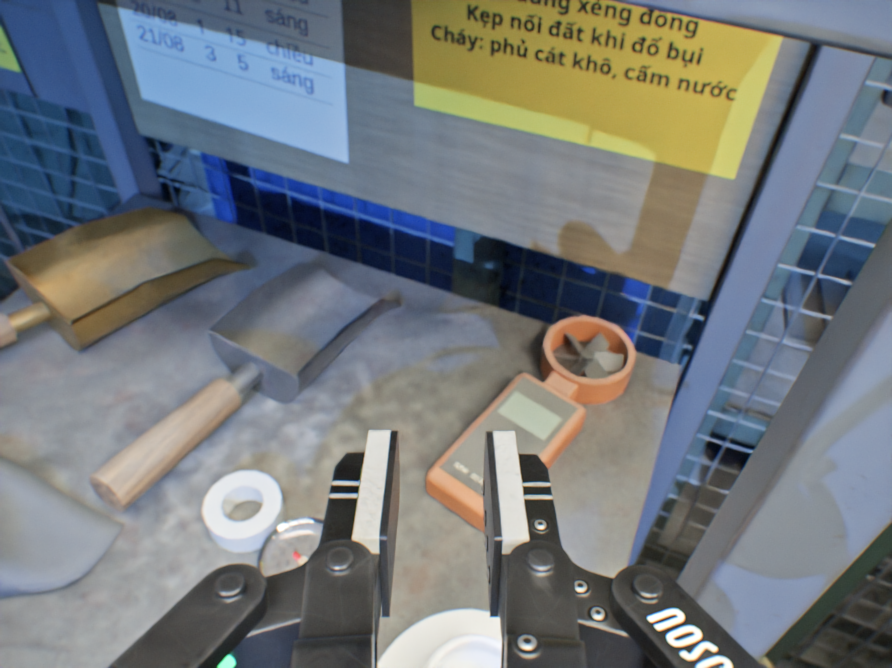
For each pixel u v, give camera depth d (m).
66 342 0.592
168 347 0.598
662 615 0.125
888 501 0.179
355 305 0.636
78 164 1.756
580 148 0.537
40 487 0.498
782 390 1.026
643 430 0.562
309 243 1.078
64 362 0.583
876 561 0.864
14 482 0.495
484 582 0.476
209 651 0.117
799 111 0.440
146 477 0.463
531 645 0.113
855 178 0.704
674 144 0.507
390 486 0.154
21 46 0.702
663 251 0.571
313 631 0.121
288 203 0.970
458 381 0.587
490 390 0.582
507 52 0.508
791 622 0.231
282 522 0.493
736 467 1.391
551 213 0.587
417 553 0.487
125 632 0.445
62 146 1.697
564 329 0.604
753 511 0.202
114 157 0.716
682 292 0.590
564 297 0.958
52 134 1.661
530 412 0.535
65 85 0.716
